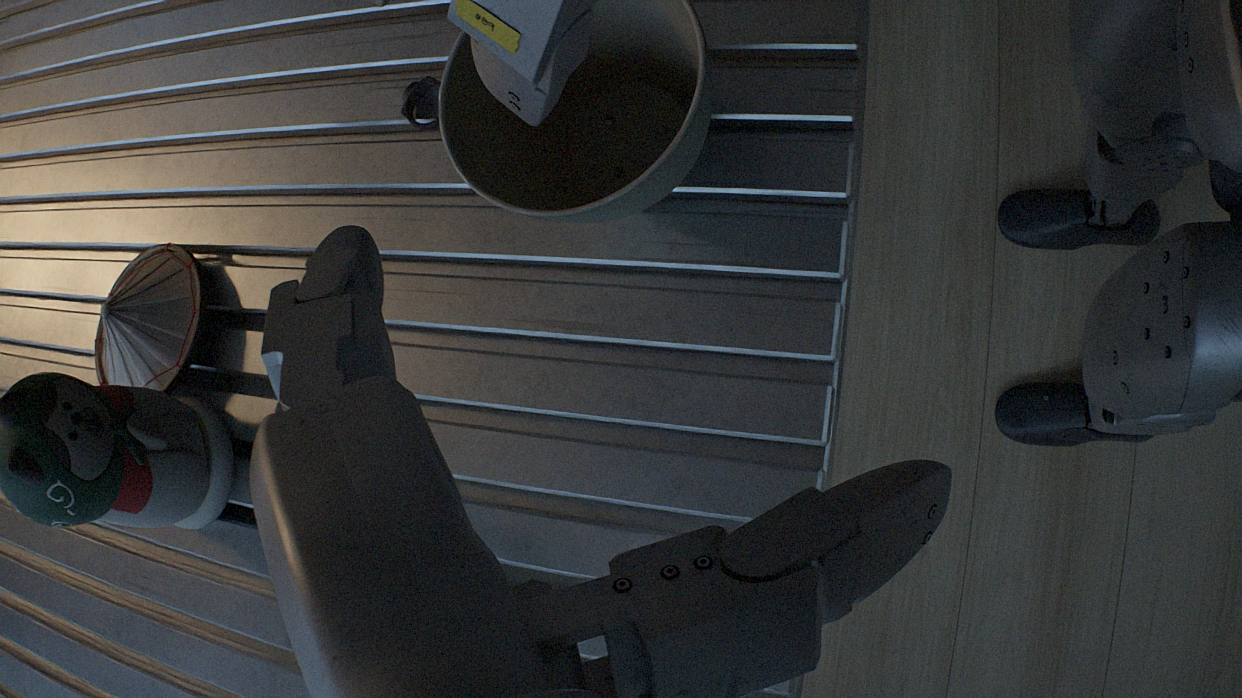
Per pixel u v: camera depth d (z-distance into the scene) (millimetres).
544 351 398
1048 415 1025
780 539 178
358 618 146
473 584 154
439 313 404
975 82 1142
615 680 173
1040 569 1034
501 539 379
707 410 358
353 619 146
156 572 444
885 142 1173
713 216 368
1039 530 1041
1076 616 1010
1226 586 948
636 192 309
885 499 184
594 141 386
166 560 450
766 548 176
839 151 354
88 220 502
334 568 150
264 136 469
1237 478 963
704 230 369
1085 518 1024
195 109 481
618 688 174
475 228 404
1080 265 1067
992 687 1031
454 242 407
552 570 370
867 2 376
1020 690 1018
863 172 1178
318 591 148
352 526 155
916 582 1083
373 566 151
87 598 461
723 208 380
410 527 156
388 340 230
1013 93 1123
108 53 523
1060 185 1088
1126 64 564
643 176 303
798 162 359
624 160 380
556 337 385
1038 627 1024
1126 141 717
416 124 416
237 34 486
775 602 166
